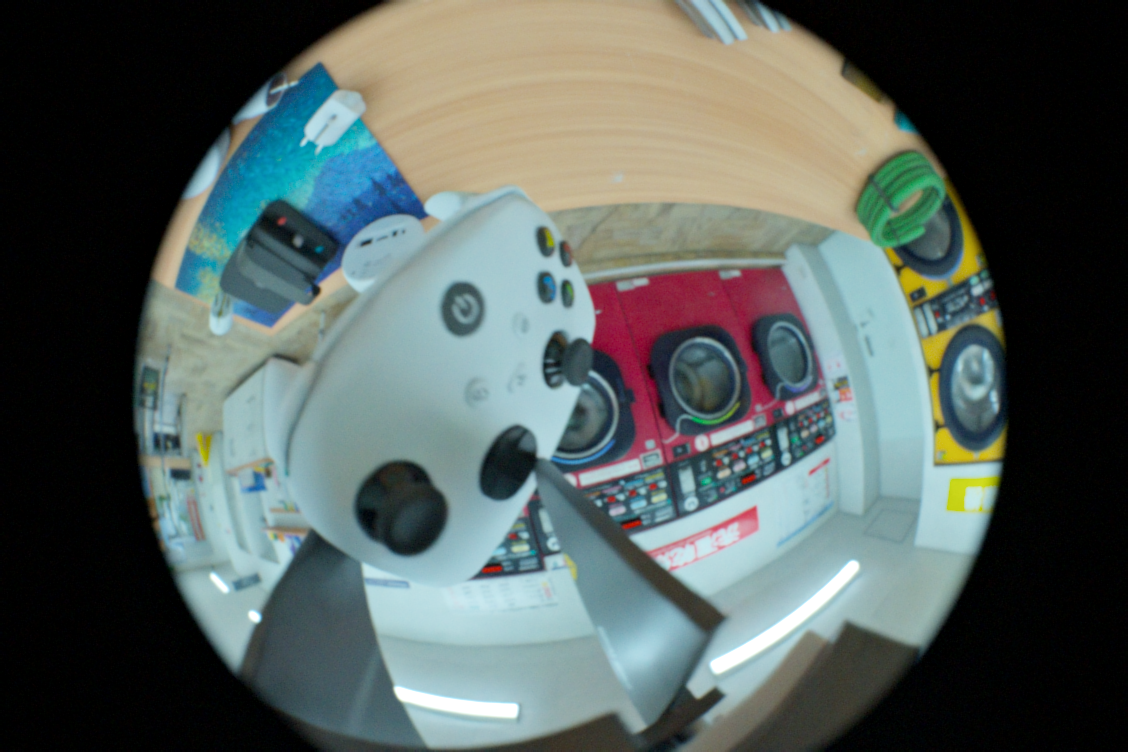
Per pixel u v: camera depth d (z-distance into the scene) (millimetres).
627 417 1534
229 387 1060
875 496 1226
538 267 69
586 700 786
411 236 207
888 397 1156
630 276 1753
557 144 191
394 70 52
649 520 1505
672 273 1783
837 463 1590
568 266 85
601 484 1536
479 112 131
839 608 621
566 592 1464
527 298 67
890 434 1143
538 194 260
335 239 195
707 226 1381
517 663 1173
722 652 866
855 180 158
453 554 63
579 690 877
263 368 1114
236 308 155
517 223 59
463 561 68
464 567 69
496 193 53
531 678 1016
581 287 102
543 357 80
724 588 1458
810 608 766
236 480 1417
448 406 51
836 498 1547
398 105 90
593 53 84
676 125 169
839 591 733
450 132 143
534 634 1402
